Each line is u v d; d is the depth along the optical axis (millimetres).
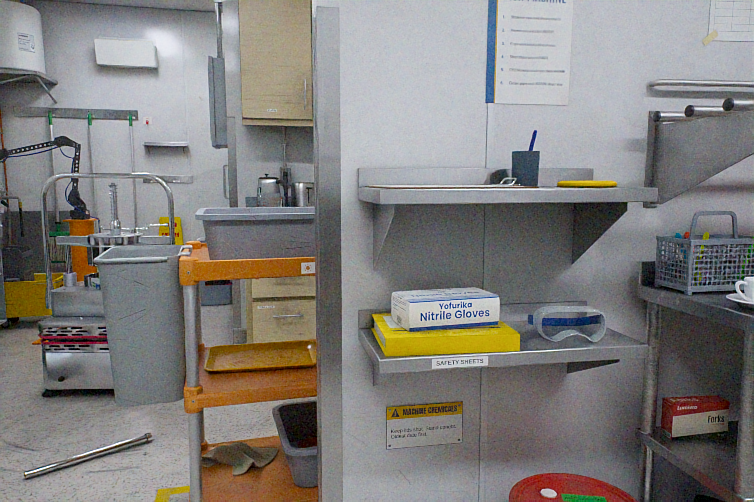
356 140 1375
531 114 1451
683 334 1612
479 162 1440
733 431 1547
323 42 1333
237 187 3706
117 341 1591
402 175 1394
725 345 1642
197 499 1612
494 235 1471
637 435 1553
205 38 5538
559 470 1589
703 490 1686
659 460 1646
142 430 2657
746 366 1208
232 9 3575
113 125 5477
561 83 1454
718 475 1319
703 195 1571
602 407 1591
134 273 1572
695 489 1680
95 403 2980
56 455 2430
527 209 1480
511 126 1445
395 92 1379
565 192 1211
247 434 2608
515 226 1479
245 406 2927
